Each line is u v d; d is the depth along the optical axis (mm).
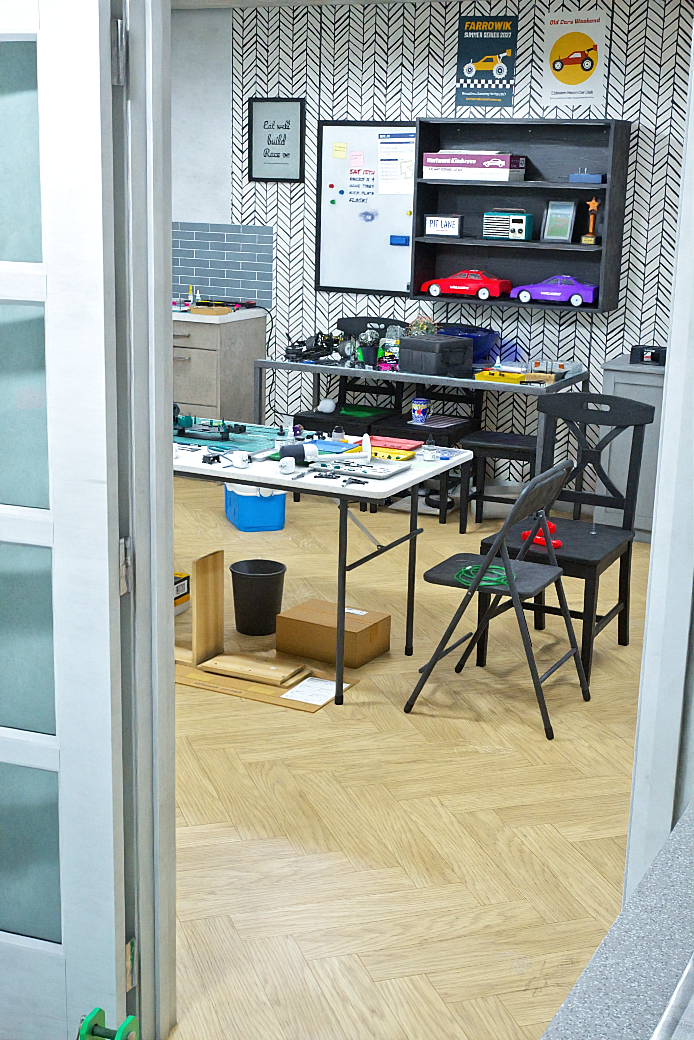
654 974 1414
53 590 2453
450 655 5004
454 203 7048
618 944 1467
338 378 7563
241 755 4124
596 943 3173
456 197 7037
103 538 2394
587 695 4592
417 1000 2941
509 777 4020
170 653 2632
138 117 2323
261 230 7584
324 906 3302
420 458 4680
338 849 3576
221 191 7650
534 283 6946
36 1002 2675
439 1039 2812
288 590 5711
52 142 2258
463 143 6961
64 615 2455
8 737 2557
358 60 7129
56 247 2298
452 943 3159
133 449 2441
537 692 4265
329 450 4753
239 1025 2841
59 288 2313
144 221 2377
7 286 2344
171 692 2654
